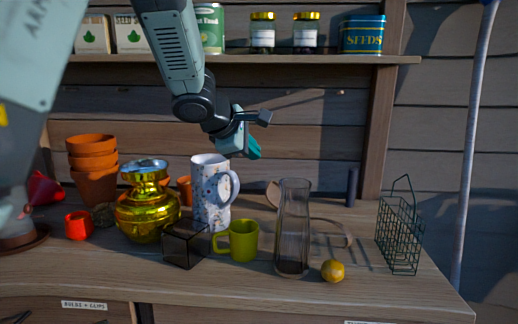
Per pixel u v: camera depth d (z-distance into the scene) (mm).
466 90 977
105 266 679
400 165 1070
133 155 1105
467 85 973
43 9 181
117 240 782
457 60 959
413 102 998
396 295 600
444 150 1047
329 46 945
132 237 730
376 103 943
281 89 993
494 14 869
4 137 175
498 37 928
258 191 1146
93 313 653
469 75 966
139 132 1077
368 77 962
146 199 720
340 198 1126
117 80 1028
